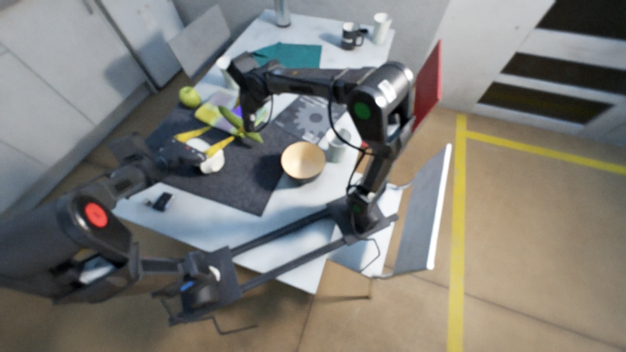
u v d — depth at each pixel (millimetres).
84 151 1728
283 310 1210
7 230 208
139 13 1728
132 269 282
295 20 1283
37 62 1320
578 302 1206
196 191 742
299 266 621
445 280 1270
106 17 1600
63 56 1419
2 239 205
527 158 1670
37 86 1347
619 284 1245
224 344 1140
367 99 302
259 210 705
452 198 1519
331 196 730
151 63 1925
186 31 1148
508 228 1411
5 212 1414
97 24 1535
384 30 1087
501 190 1543
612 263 1300
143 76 1928
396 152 368
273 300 1235
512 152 1699
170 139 641
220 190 742
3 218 1413
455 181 1583
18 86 1276
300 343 1137
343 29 1057
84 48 1505
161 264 361
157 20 1871
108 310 1223
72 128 1564
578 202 1490
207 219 698
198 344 1142
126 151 497
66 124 1527
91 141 1754
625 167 1617
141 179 442
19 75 1268
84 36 1488
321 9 1650
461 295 1231
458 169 1632
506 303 1209
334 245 633
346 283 1271
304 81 375
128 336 1163
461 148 1724
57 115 1470
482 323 1166
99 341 1154
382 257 908
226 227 684
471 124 1844
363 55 1106
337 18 1664
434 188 707
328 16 1673
